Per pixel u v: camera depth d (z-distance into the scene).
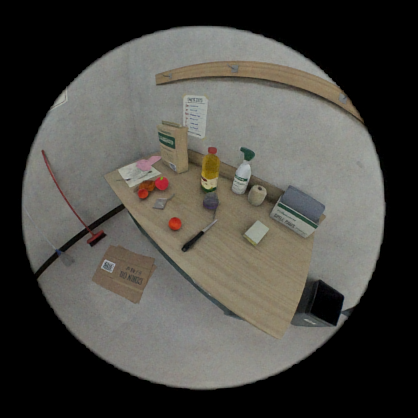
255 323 0.294
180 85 0.625
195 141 0.846
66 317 0.568
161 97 0.779
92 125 0.875
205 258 0.451
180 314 0.925
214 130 0.699
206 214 0.602
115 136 1.148
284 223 0.570
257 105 0.465
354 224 0.389
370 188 0.263
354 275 0.438
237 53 0.328
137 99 0.960
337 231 0.483
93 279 0.995
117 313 0.833
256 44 0.243
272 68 0.295
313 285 0.668
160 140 0.794
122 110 1.030
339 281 0.556
